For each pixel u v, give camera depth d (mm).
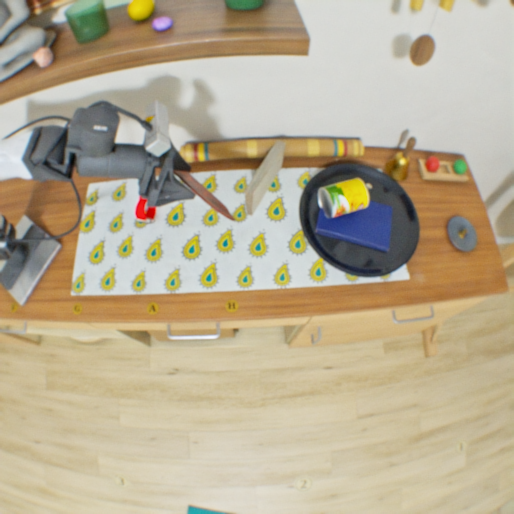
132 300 780
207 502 1228
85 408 1392
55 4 432
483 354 1448
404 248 807
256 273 801
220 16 436
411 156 941
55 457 1276
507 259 873
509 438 1237
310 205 857
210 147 866
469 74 644
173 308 772
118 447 1324
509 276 1613
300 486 1254
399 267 772
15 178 943
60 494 1192
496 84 650
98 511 1174
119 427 1364
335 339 1271
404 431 1331
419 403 1380
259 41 412
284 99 792
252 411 1403
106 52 408
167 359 1496
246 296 782
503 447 1221
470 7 452
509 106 714
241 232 842
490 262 802
